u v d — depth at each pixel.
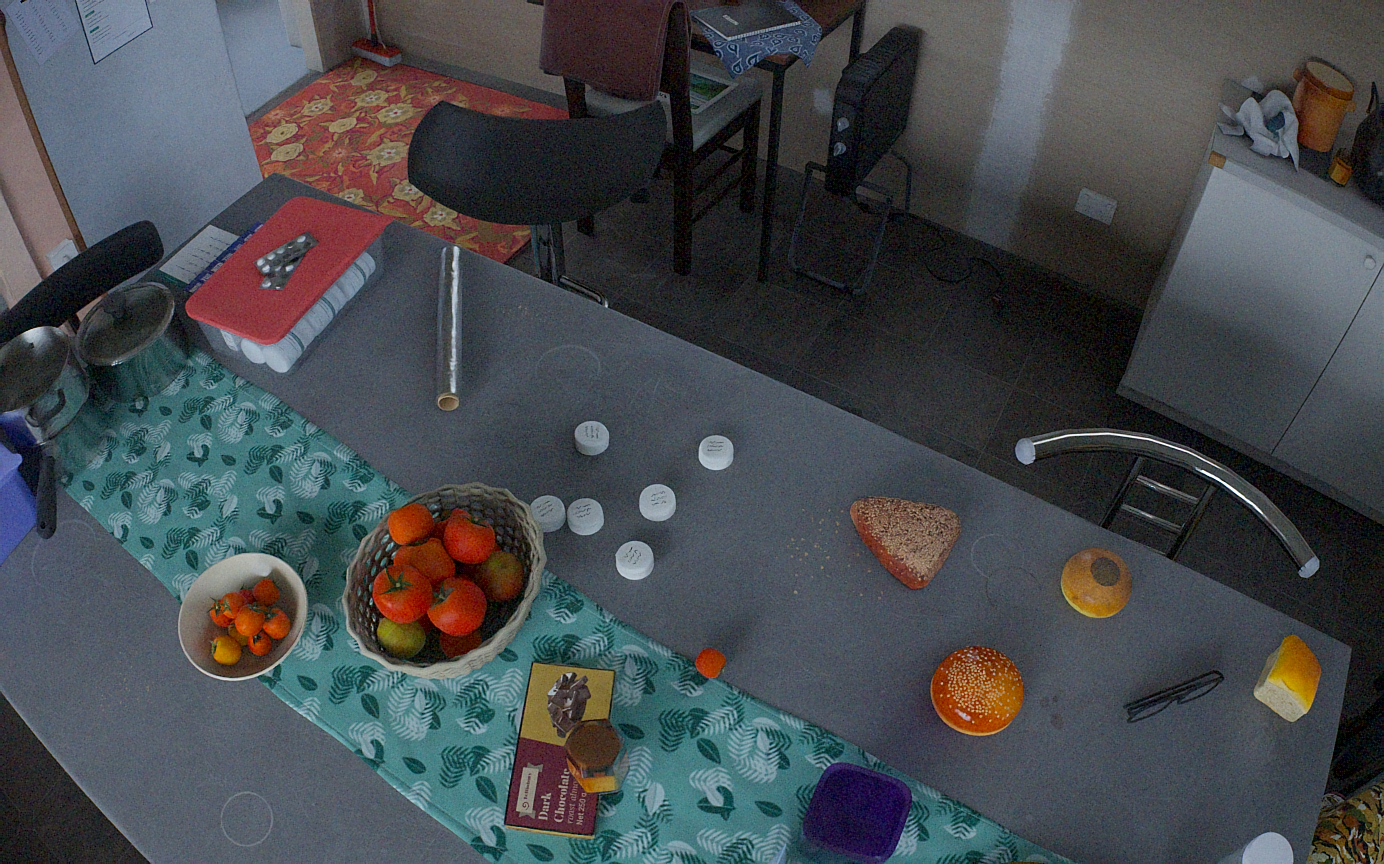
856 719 0.969
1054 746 0.943
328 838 0.861
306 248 1.291
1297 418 2.142
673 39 2.136
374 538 1.007
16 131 1.605
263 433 1.195
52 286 1.263
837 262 2.817
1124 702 0.973
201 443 1.182
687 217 2.602
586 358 1.290
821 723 0.966
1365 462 2.084
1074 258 2.758
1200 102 2.184
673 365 1.284
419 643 0.942
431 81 3.488
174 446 1.177
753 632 1.034
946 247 2.882
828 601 1.060
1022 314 2.700
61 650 0.969
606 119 1.901
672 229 2.899
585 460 1.180
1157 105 2.267
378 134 3.247
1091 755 0.934
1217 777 0.906
